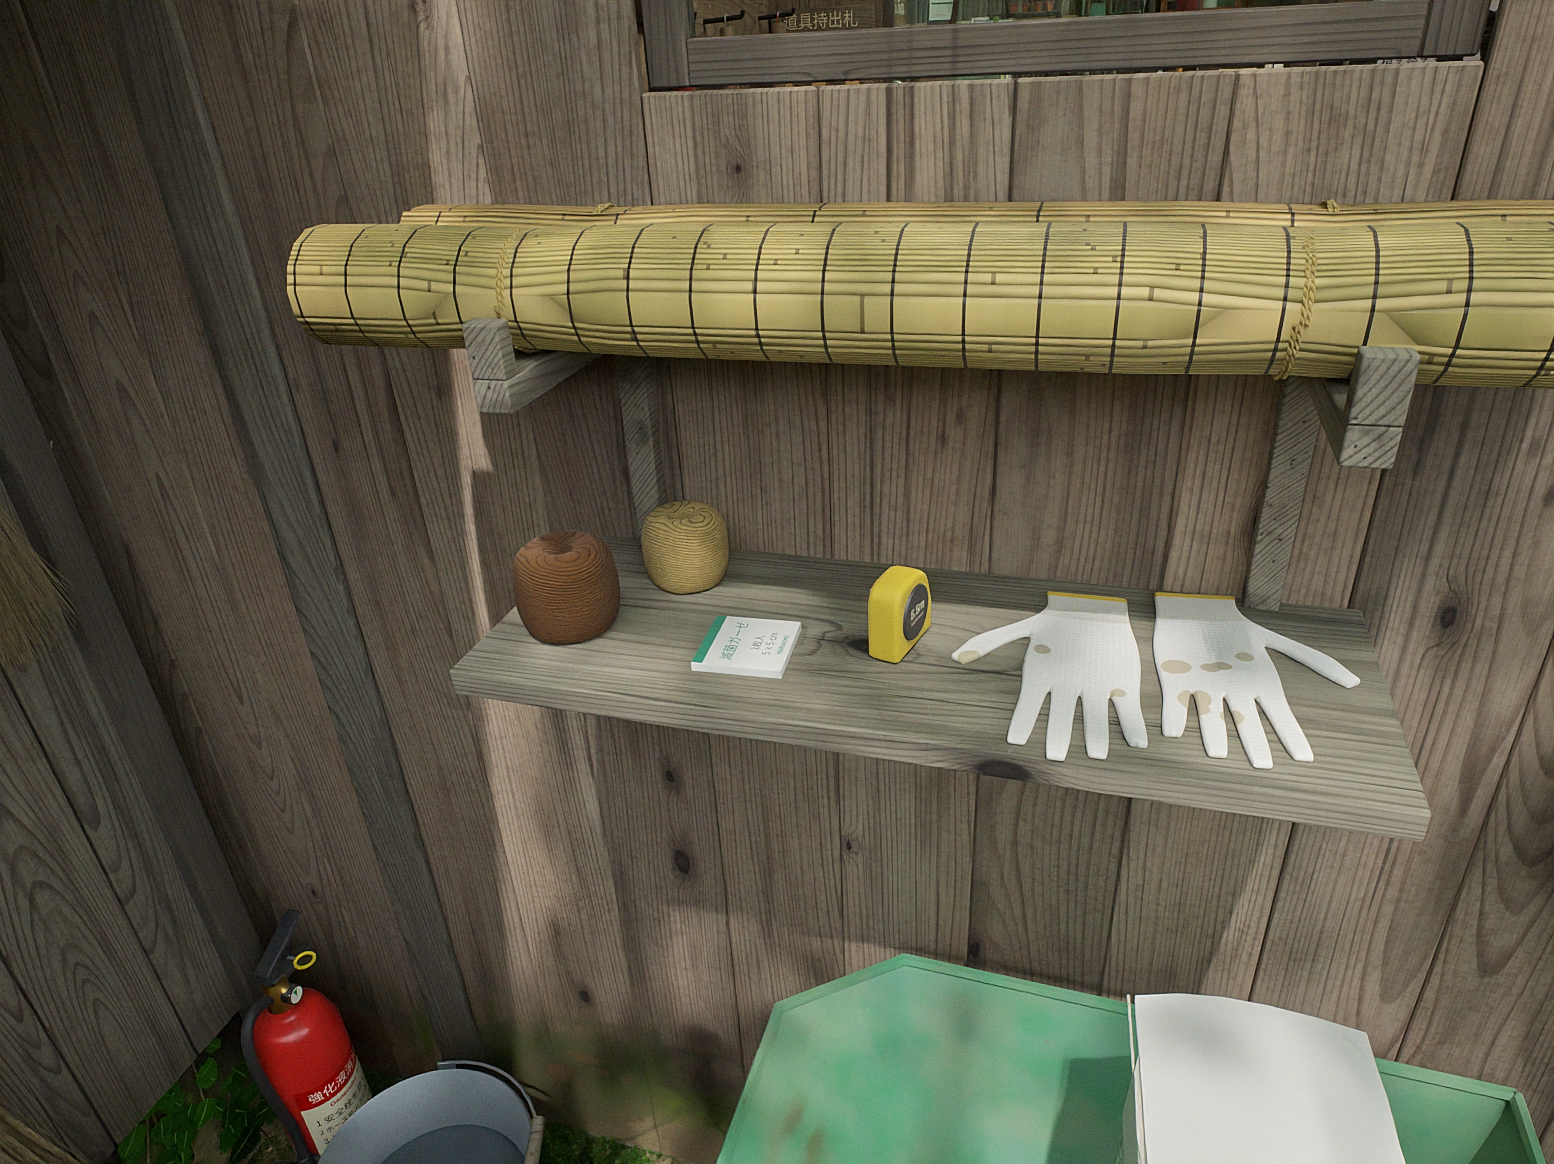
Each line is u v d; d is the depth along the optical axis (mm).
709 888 1273
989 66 763
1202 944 1081
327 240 761
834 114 796
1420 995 1031
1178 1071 768
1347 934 1020
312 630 1245
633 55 821
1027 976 1182
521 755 1260
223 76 939
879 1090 1119
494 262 719
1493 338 557
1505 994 998
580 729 1208
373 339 779
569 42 830
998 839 1097
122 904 1316
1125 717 736
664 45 825
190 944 1422
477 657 864
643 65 1546
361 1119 1425
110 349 1142
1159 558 891
